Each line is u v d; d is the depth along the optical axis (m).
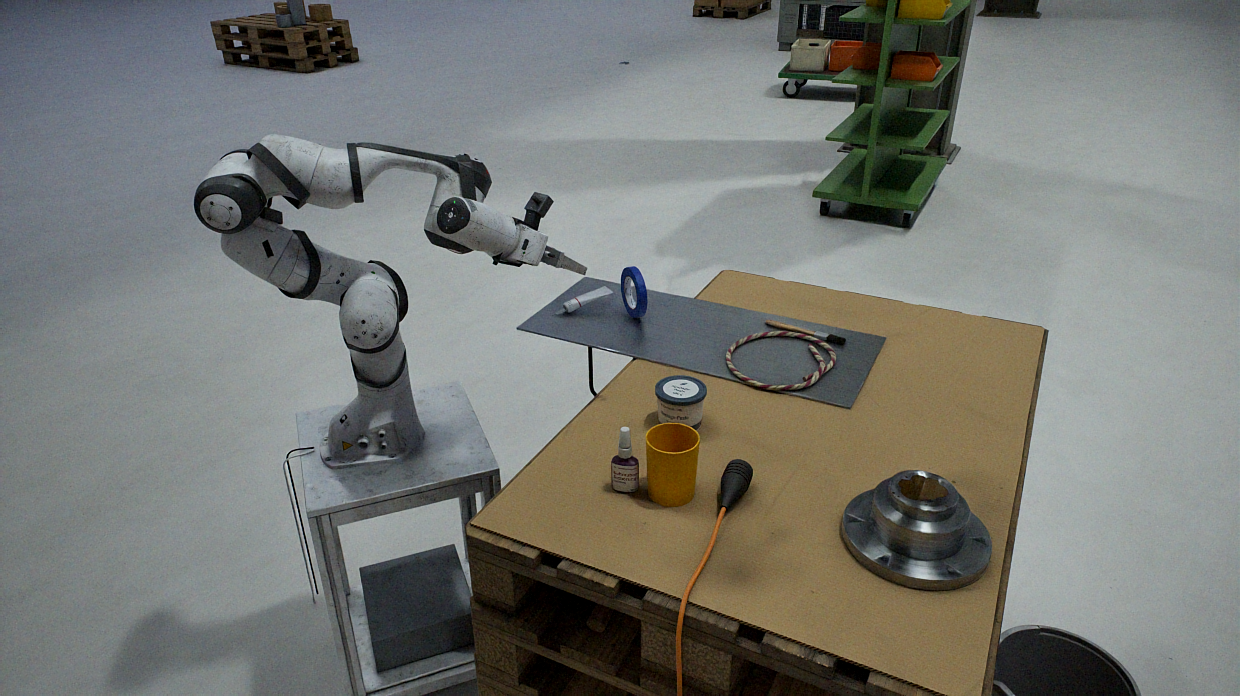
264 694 2.178
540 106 7.773
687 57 9.820
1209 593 2.462
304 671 2.237
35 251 4.779
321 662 2.262
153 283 4.396
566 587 1.335
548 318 2.052
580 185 5.762
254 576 2.543
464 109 7.688
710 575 1.299
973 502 1.447
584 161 6.251
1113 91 7.989
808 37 10.097
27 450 3.121
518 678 1.473
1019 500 1.460
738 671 1.292
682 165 6.143
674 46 10.463
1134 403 3.332
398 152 1.624
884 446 1.589
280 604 2.444
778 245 4.789
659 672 1.320
